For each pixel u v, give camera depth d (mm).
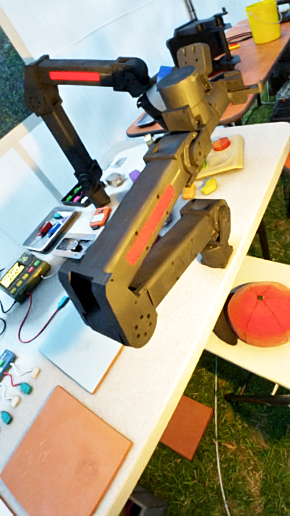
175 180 369
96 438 420
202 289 534
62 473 401
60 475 400
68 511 358
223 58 1272
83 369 518
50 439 449
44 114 702
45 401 515
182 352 468
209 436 984
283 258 1334
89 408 470
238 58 1186
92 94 1163
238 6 2065
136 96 590
